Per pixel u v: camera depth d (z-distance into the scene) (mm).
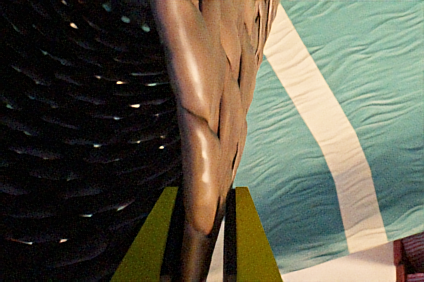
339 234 407
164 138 257
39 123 280
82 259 190
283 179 440
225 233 105
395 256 419
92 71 337
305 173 434
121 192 223
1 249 204
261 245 93
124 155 257
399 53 395
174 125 269
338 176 426
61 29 353
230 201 111
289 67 409
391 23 387
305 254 415
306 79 411
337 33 394
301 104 419
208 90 77
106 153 260
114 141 271
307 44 400
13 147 260
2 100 282
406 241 436
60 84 314
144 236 92
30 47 323
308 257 413
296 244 421
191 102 74
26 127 274
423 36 388
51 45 338
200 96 74
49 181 243
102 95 315
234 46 97
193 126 76
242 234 96
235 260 90
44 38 337
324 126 424
